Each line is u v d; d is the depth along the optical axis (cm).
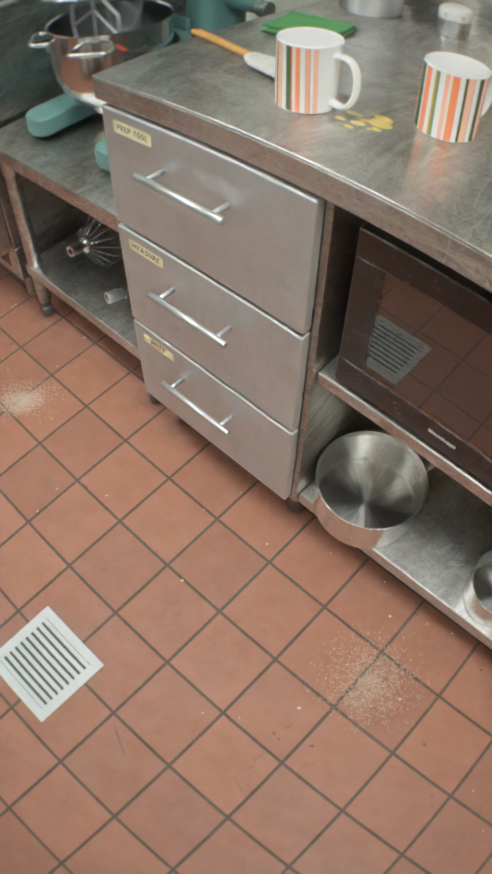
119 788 107.7
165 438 152.6
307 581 133.7
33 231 150.8
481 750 113.1
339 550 137.9
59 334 170.8
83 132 124.4
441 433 84.2
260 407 108.3
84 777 108.3
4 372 162.9
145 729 114.8
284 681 121.5
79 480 145.4
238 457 127.6
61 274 157.1
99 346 168.5
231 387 112.3
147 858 100.0
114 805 105.6
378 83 78.5
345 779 110.3
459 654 124.9
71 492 143.6
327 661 124.0
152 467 148.0
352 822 105.4
